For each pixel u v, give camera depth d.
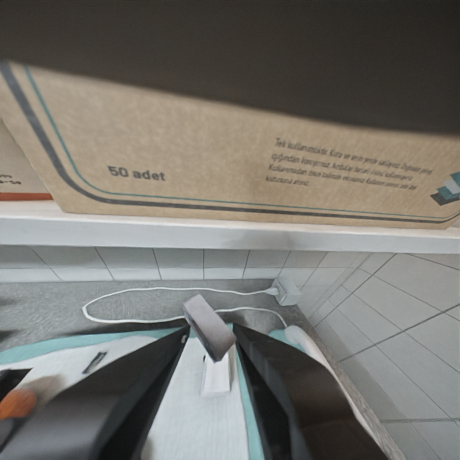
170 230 0.061
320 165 0.068
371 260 0.578
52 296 0.403
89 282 0.473
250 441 0.162
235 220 0.079
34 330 0.308
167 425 0.167
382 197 0.087
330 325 0.754
